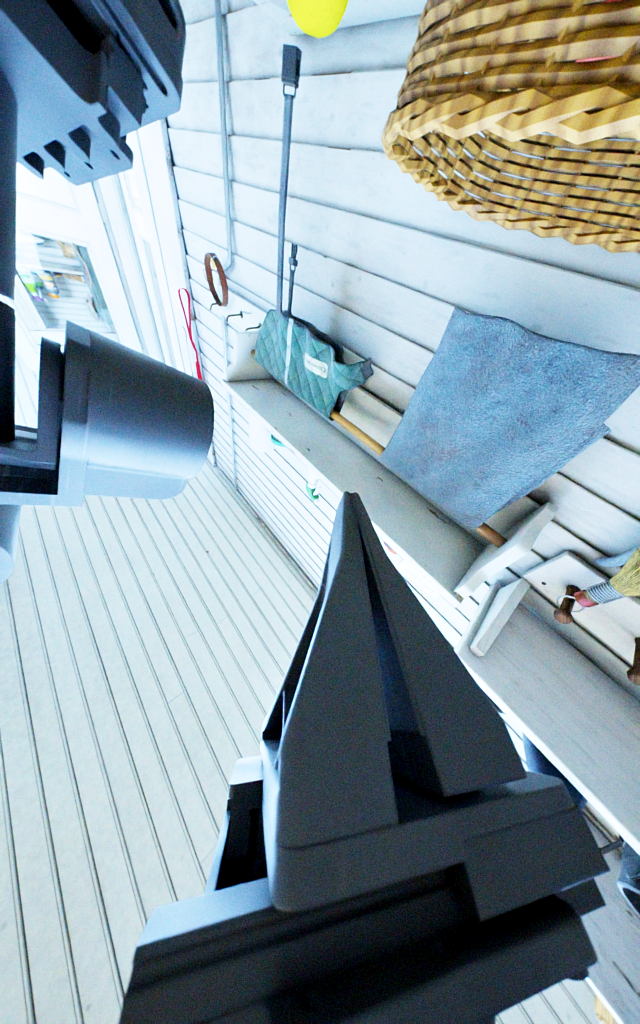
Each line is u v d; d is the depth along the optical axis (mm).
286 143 422
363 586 64
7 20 53
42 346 83
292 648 1185
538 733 386
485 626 468
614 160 238
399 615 61
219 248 846
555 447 324
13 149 71
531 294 364
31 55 58
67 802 739
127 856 706
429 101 167
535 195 281
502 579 572
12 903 621
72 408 84
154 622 1105
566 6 121
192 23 590
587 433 300
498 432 367
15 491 94
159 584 1220
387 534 501
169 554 1336
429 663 55
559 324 357
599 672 484
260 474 1352
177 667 1022
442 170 270
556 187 268
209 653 1083
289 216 604
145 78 69
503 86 142
